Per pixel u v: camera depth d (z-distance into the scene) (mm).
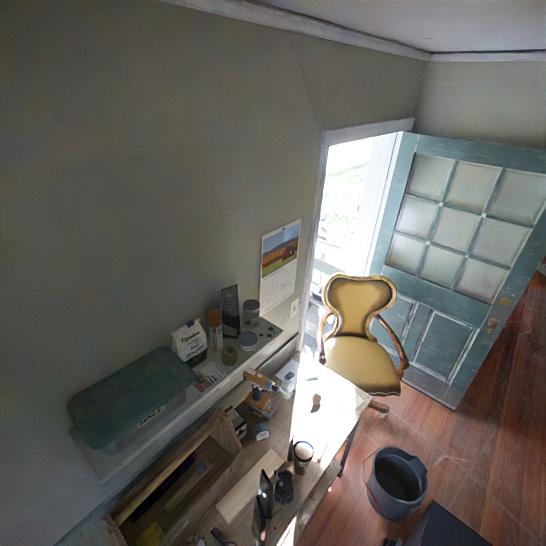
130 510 1020
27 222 653
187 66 793
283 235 1418
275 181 1242
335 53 1235
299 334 1967
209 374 1109
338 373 2103
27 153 612
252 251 1296
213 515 1224
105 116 692
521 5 808
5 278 660
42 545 1016
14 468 840
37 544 999
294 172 1318
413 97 2025
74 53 612
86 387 915
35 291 714
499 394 2796
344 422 1583
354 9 909
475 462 2282
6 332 700
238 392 1657
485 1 776
